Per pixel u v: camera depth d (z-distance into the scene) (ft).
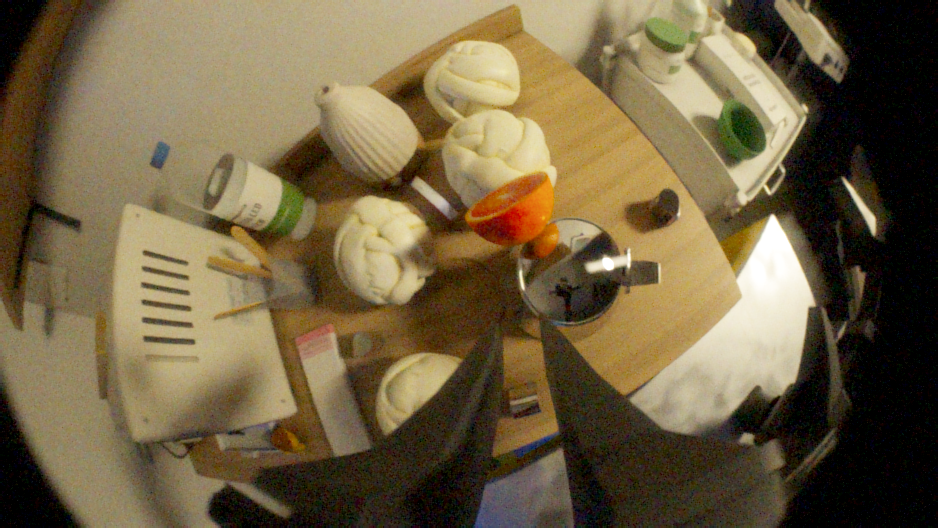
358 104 0.897
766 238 0.659
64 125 0.373
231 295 1.133
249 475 1.228
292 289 1.364
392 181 1.187
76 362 0.889
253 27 0.759
